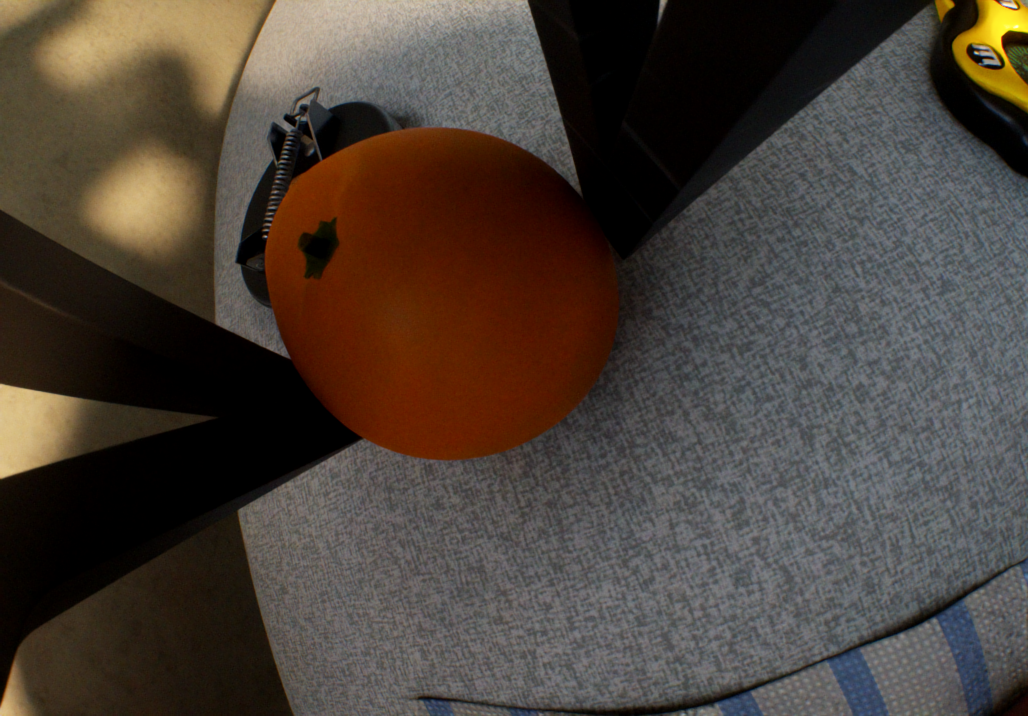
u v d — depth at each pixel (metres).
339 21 0.149
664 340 0.079
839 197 0.070
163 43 0.214
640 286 0.083
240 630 0.148
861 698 0.054
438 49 0.119
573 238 0.051
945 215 0.061
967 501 0.054
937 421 0.058
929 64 0.063
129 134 0.178
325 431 0.064
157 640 0.116
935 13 0.062
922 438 0.059
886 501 0.060
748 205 0.077
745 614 0.066
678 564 0.072
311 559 0.104
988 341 0.056
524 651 0.080
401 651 0.090
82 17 0.143
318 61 0.147
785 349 0.071
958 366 0.058
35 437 0.103
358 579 0.098
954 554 0.053
